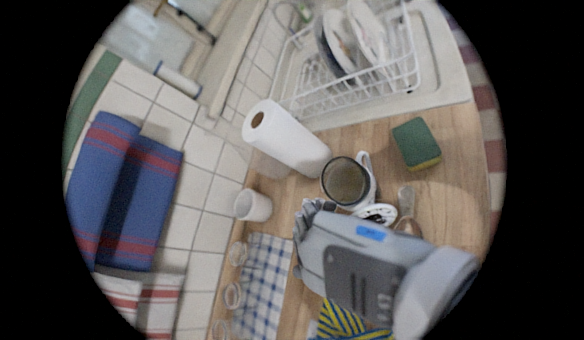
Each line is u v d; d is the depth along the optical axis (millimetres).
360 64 509
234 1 1075
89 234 278
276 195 595
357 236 86
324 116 608
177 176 472
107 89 385
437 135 357
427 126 376
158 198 429
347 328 328
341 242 91
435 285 53
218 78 635
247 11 788
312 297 403
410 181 364
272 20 821
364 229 86
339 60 430
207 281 528
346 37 490
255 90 720
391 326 70
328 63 467
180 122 512
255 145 388
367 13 444
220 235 574
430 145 333
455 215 292
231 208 609
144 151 416
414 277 60
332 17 442
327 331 350
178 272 474
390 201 376
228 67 614
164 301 410
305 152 431
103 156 309
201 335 490
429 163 340
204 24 912
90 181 291
